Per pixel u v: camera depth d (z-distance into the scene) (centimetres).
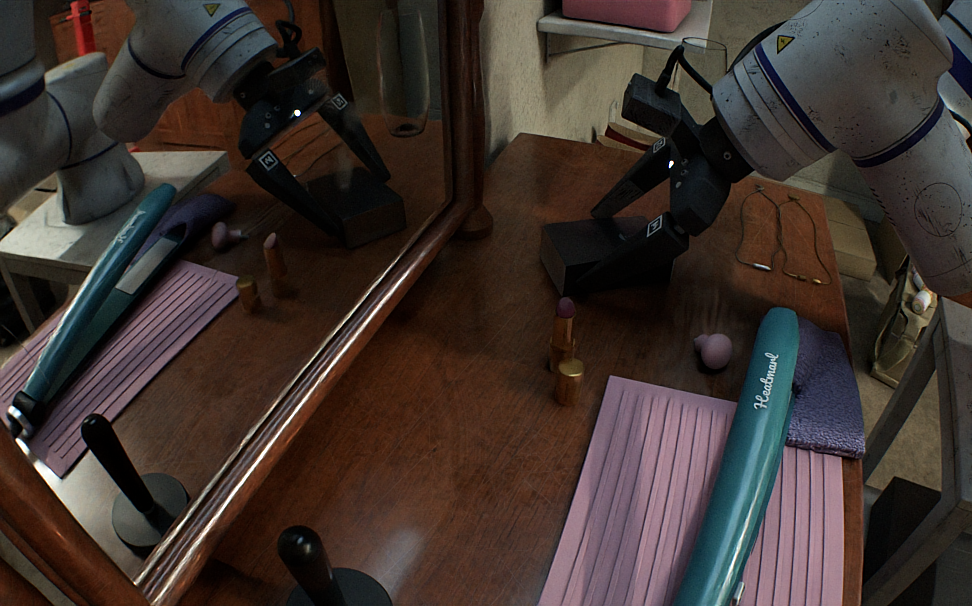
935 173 31.8
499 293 55.6
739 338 50.3
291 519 37.0
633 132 148.6
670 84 226.9
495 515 37.6
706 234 63.6
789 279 57.1
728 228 64.7
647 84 43.6
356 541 36.0
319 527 36.7
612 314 53.1
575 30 86.2
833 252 61.4
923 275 38.0
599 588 32.9
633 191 56.2
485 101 76.0
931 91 30.5
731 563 28.5
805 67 33.9
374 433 43.0
